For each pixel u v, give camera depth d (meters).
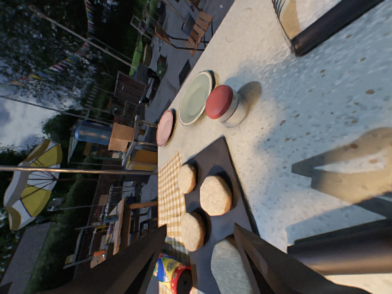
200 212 0.242
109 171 1.226
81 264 4.634
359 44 0.120
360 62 0.117
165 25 5.273
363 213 0.100
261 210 0.162
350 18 0.120
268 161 0.167
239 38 0.261
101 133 1.413
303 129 0.142
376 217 0.095
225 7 1.690
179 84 2.549
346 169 0.111
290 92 0.161
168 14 5.199
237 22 0.276
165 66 3.747
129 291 0.060
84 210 5.637
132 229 3.241
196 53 2.166
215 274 0.164
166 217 0.367
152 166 2.571
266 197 0.160
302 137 0.142
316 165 0.128
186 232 0.229
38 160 2.887
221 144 0.231
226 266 0.153
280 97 0.170
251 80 0.215
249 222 0.163
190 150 0.332
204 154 0.267
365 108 0.109
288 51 0.173
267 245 0.066
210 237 0.210
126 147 1.768
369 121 0.106
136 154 2.371
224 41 0.302
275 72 0.183
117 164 7.229
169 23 4.650
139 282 0.063
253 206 0.171
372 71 0.110
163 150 0.498
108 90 10.005
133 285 0.062
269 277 0.053
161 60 3.801
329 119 0.127
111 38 9.620
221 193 0.181
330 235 0.112
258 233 0.159
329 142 0.123
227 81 0.265
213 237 0.205
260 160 0.176
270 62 0.192
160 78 4.084
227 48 0.287
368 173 0.102
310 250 0.106
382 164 0.097
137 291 0.060
